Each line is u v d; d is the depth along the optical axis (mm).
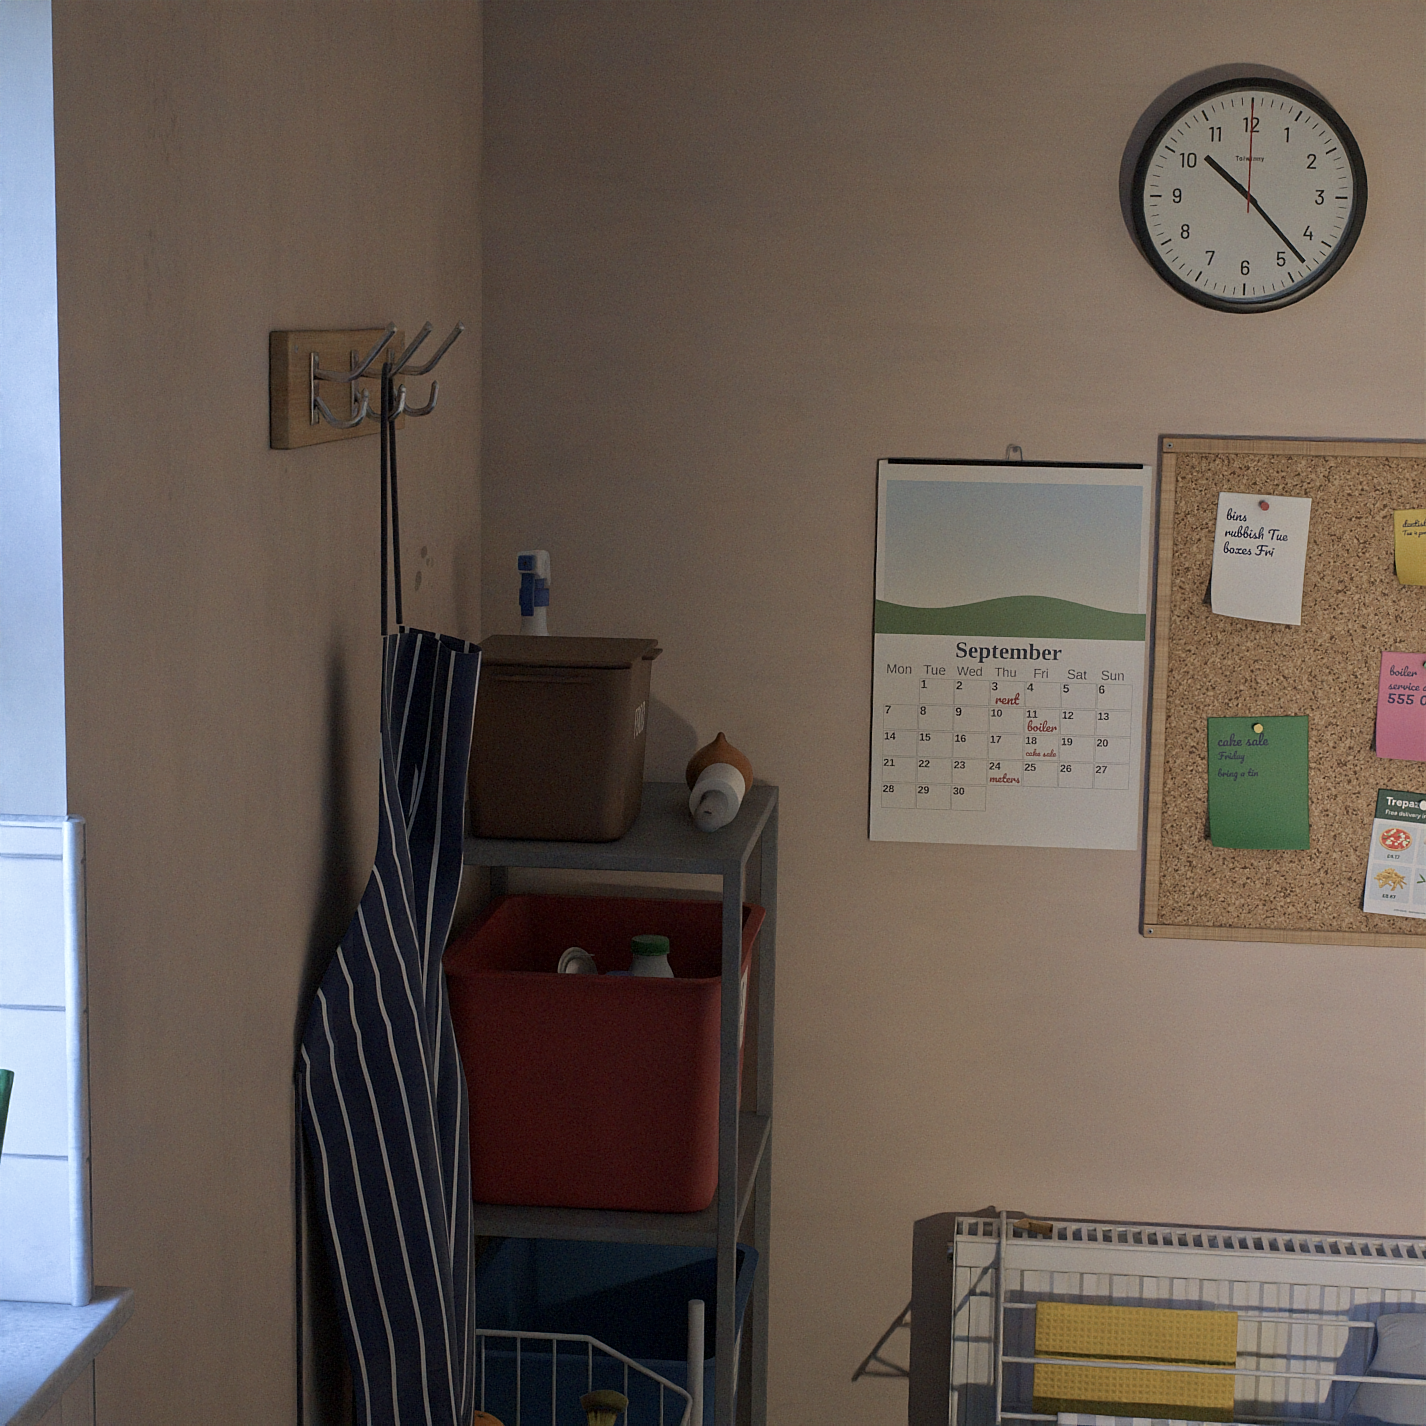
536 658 2705
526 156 3036
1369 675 3005
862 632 3071
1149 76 2951
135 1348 1934
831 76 2987
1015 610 3042
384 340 2251
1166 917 3068
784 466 3054
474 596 3075
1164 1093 3109
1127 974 3094
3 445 1726
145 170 1873
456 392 2940
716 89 3003
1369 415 2976
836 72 2986
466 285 2975
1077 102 2963
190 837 2026
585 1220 2754
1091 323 2995
